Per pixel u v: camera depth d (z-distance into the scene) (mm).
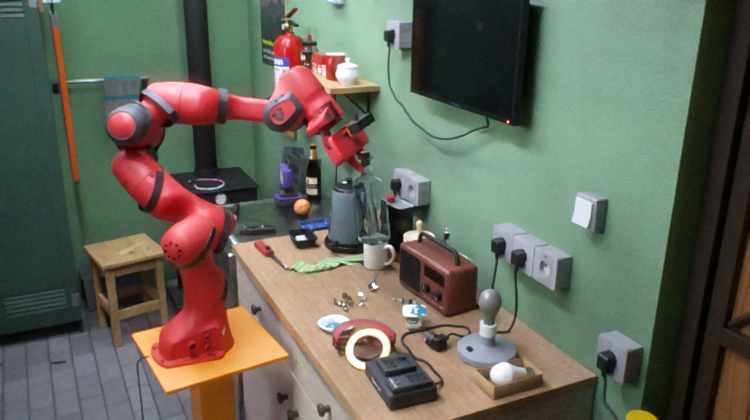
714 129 1403
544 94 1739
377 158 2674
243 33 4025
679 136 1385
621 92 1508
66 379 3248
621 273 1579
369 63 2628
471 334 1831
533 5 1733
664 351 1555
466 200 2134
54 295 3521
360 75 2716
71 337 3616
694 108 1365
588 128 1614
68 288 3537
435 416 1530
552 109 1719
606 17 1519
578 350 1749
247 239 2640
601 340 1593
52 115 3266
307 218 2867
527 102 1804
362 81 2649
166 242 1744
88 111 3790
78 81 3623
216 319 1890
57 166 3342
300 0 3204
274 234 2693
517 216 1907
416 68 2164
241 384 2693
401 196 2417
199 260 1782
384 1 2452
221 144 4165
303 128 3397
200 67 3694
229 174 3950
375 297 2077
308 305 2024
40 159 3300
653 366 1554
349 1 2718
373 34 2565
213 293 1865
